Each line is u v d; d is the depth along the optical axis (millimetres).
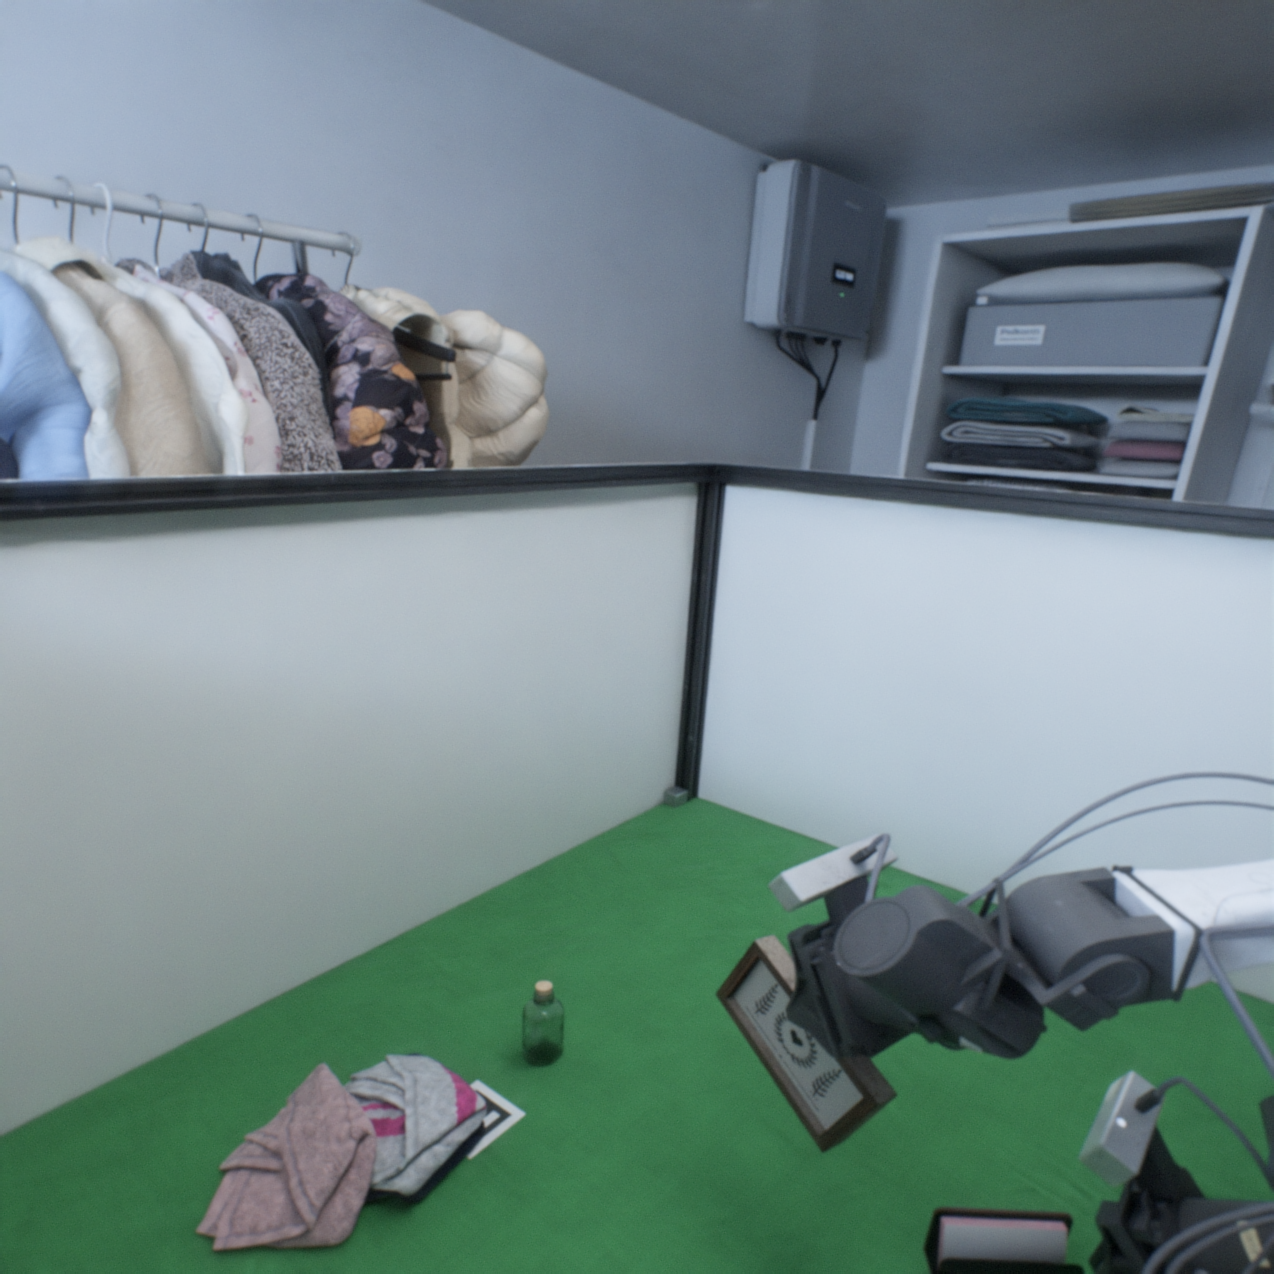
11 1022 715
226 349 830
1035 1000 495
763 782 1351
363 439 922
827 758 1268
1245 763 940
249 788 827
